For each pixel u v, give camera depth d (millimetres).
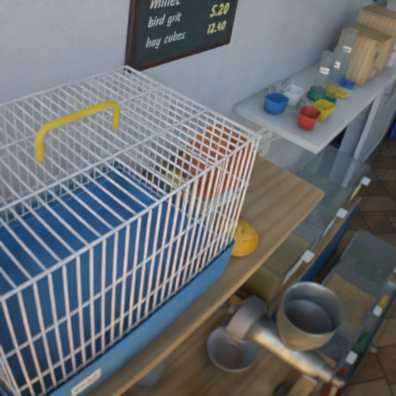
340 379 700
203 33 787
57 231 634
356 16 1580
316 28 1278
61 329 479
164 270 602
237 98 1030
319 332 747
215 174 808
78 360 443
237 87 1007
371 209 2850
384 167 3385
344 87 1221
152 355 472
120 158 753
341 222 1512
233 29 890
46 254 589
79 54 586
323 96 1099
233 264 637
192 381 844
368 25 1322
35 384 399
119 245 634
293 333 678
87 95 629
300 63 1280
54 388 348
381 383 1597
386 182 3184
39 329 471
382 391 1555
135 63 669
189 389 823
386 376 1633
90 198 678
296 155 1642
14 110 489
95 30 593
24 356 430
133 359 462
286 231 722
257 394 826
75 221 662
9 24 480
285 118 990
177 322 525
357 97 1168
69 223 653
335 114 1048
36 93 506
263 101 1057
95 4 575
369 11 1303
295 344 685
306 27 1209
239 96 1034
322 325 752
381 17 1283
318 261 1463
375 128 2880
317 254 1347
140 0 624
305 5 1144
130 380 435
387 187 3122
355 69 1243
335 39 1471
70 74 587
